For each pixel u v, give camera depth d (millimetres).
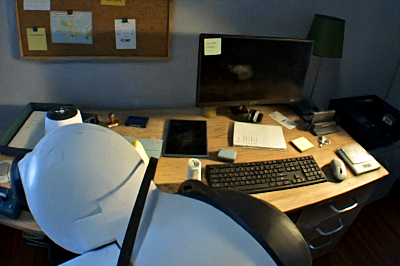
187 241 101
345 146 1010
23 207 161
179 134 939
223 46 869
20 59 795
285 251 109
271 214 131
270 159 888
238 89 962
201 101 927
